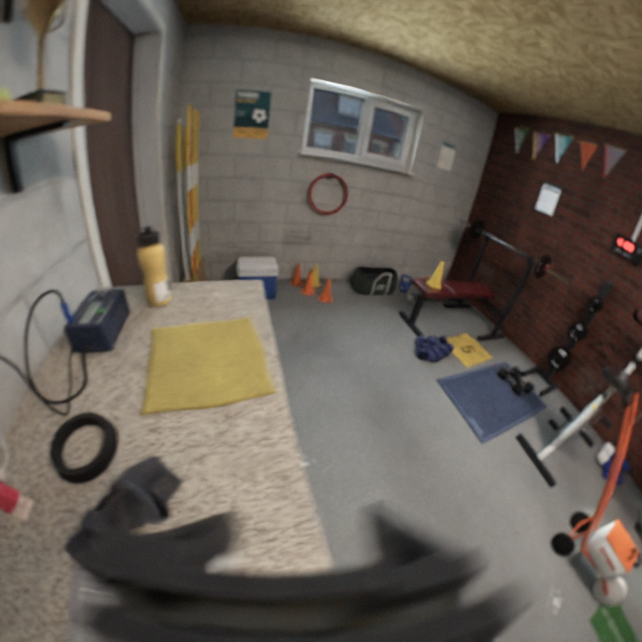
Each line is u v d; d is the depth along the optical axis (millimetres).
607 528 643
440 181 2564
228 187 2114
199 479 339
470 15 744
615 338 1375
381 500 1119
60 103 276
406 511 1074
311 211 2465
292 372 1761
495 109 2064
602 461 1189
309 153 2062
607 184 1254
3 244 309
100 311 485
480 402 1707
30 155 333
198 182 2006
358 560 876
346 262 2927
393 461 1305
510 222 2354
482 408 1660
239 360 552
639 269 1131
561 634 431
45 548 178
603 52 455
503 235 2475
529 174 1993
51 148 400
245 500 327
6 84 186
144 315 629
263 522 306
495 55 1046
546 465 1269
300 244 2652
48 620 107
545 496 1088
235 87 1600
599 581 535
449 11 777
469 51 1135
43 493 236
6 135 234
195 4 903
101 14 451
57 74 315
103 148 860
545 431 1508
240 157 1982
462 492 1156
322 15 1110
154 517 236
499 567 800
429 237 2997
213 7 973
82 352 478
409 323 2407
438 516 1050
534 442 1428
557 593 612
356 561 872
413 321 2374
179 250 2106
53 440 294
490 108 2081
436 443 1416
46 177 412
